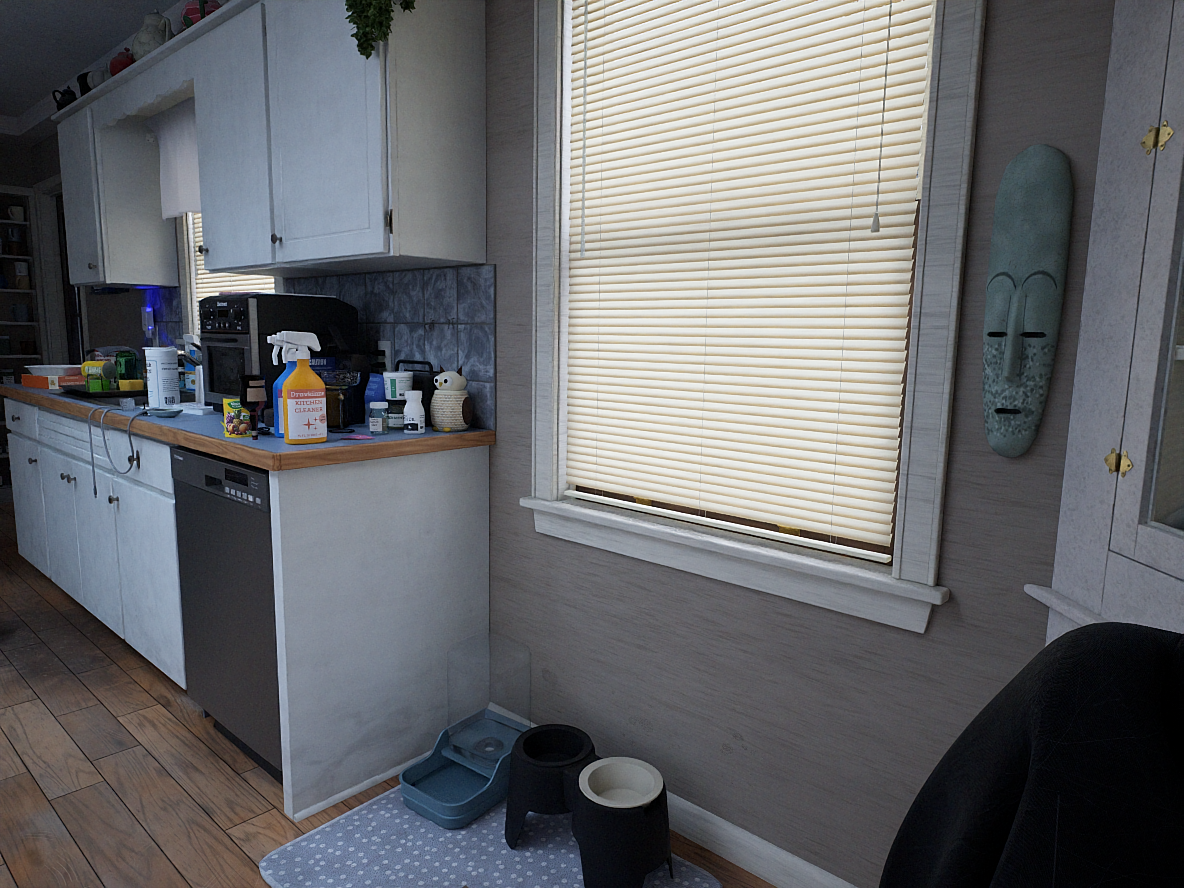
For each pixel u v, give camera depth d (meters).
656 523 1.838
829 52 1.462
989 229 1.294
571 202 1.940
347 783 1.997
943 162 1.316
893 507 1.506
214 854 1.768
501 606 2.261
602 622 1.990
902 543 1.427
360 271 2.538
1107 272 1.154
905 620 1.439
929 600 1.375
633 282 1.832
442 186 2.020
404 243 1.955
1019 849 0.537
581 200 1.917
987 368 1.289
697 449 1.758
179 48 2.662
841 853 1.593
